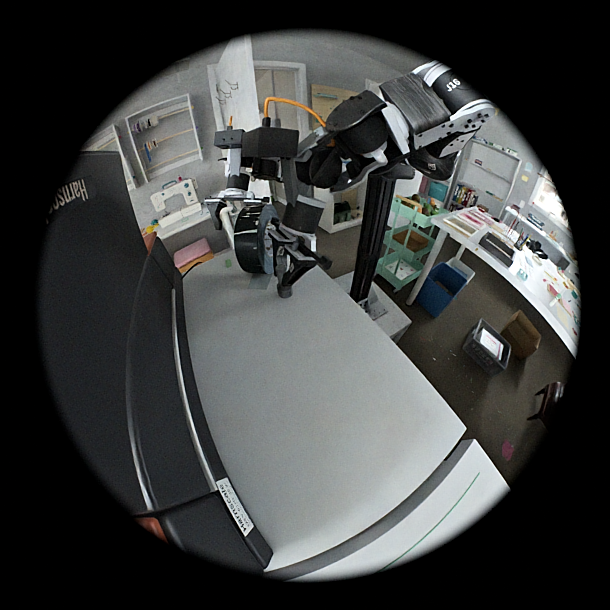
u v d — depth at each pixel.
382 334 0.281
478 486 0.101
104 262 0.100
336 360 0.258
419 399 0.207
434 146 0.181
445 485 0.121
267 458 0.174
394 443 0.175
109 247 0.110
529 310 1.257
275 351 0.272
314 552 0.088
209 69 0.570
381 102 0.099
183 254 1.373
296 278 0.300
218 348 0.278
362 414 0.206
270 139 0.131
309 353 0.268
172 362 0.191
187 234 1.609
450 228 0.777
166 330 0.212
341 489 0.145
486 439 0.652
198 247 1.396
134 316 0.149
